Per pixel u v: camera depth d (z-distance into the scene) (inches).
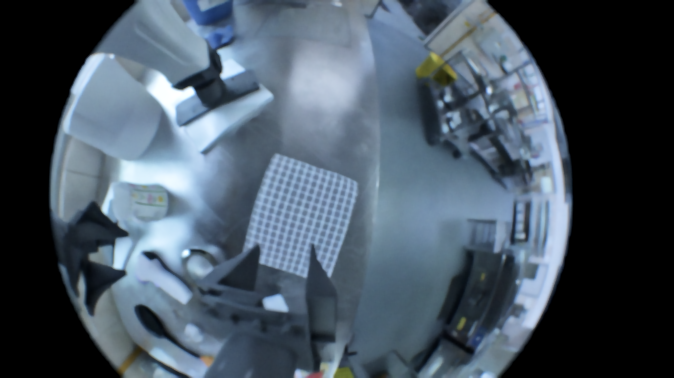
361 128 13.11
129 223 8.96
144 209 7.42
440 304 53.46
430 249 52.52
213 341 9.63
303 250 9.39
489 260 41.65
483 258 45.97
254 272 6.14
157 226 9.74
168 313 9.00
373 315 47.06
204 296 3.56
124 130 6.09
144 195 7.43
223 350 2.42
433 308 52.49
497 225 38.55
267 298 10.72
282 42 12.56
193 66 4.76
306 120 12.35
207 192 10.80
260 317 3.07
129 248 8.29
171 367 7.65
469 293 46.98
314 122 12.45
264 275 11.12
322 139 12.46
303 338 2.84
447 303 54.70
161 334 8.13
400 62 57.90
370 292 47.29
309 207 9.28
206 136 10.43
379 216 49.11
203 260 10.36
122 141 6.45
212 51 5.78
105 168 8.10
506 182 61.76
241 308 3.09
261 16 12.45
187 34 3.01
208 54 5.43
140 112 7.08
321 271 4.60
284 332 2.80
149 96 7.78
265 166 11.64
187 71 4.90
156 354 6.93
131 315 7.23
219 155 11.10
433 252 52.80
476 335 27.38
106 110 3.27
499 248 38.93
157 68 3.09
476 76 24.74
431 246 52.67
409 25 69.96
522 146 29.42
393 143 51.86
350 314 11.97
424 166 53.92
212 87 8.49
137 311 7.66
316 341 3.71
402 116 53.81
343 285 12.03
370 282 47.46
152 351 6.83
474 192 61.21
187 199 10.47
